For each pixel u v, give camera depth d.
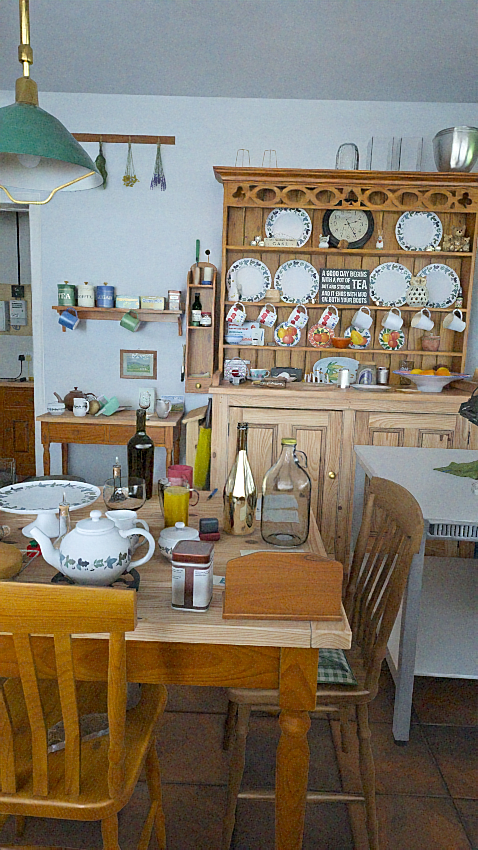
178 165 3.413
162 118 3.375
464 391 3.266
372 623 1.477
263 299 3.493
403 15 2.441
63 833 1.516
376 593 1.514
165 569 1.318
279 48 2.752
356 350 3.374
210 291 3.511
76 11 2.499
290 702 1.133
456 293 3.421
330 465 3.097
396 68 2.920
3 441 4.941
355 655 1.561
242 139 3.383
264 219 3.420
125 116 3.379
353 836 1.536
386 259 3.439
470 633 2.131
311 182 3.228
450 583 2.553
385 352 3.372
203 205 3.445
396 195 3.235
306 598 1.097
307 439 3.089
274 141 3.380
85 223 3.479
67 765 1.056
